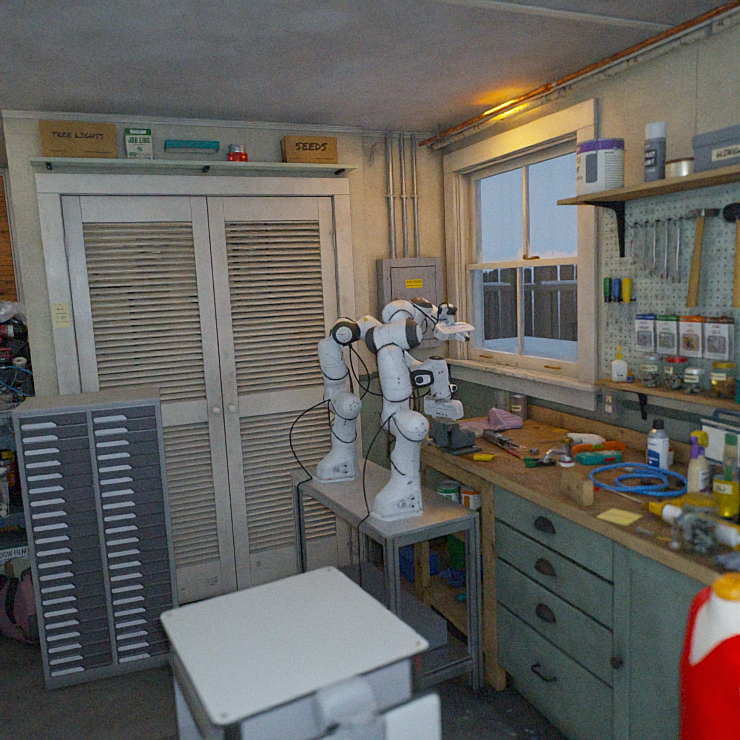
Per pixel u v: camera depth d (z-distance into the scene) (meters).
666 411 2.411
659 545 1.664
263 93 2.751
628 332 2.525
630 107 2.440
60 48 2.139
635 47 2.202
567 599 2.094
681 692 1.268
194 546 3.359
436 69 2.539
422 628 2.559
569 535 2.054
